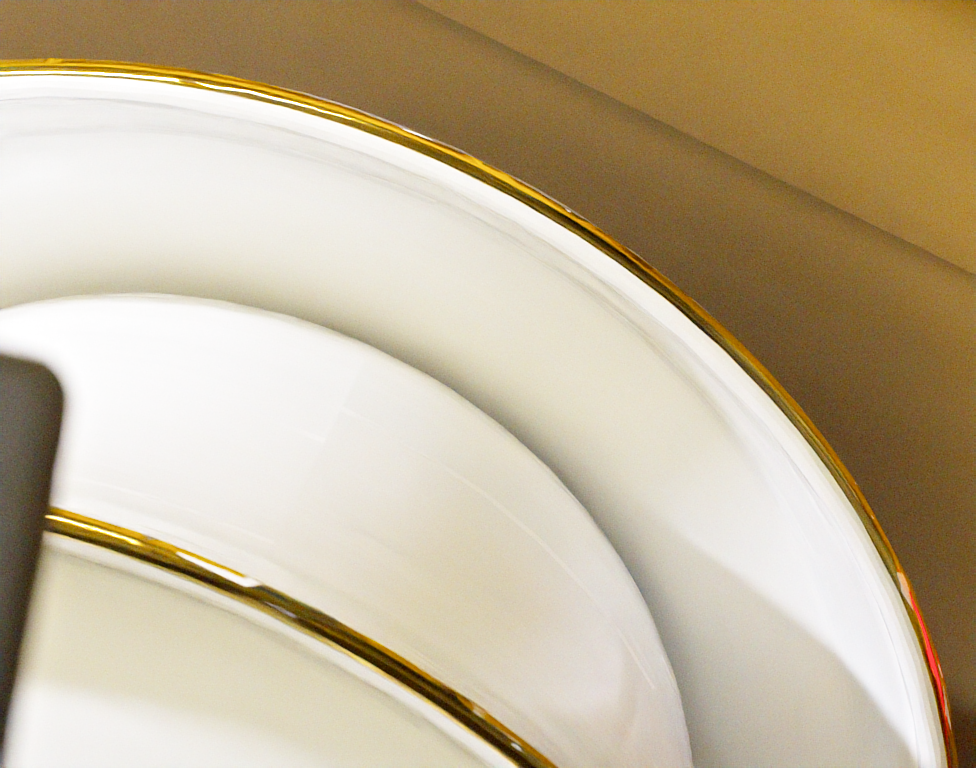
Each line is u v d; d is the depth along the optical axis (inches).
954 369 7.53
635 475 7.13
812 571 7.06
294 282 7.08
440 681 5.14
